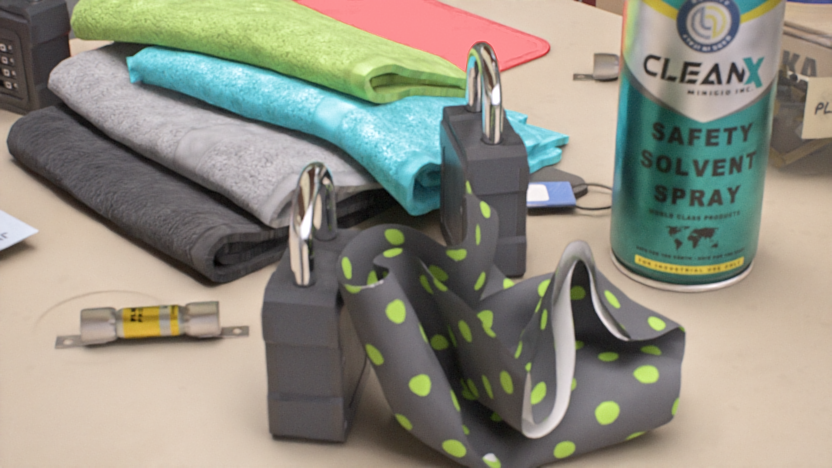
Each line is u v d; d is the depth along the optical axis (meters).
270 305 0.485
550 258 0.626
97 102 0.693
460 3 0.909
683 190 0.577
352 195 0.646
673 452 0.505
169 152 0.652
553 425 0.481
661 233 0.589
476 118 0.609
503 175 0.584
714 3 0.539
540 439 0.493
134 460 0.504
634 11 0.560
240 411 0.529
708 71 0.552
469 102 0.610
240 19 0.677
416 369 0.478
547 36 0.857
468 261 0.498
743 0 0.540
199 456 0.506
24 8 0.728
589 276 0.516
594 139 0.731
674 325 0.520
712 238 0.586
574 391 0.501
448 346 0.521
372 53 0.660
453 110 0.613
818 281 0.607
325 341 0.488
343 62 0.646
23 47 0.740
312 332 0.488
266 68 0.678
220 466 0.501
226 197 0.642
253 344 0.568
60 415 0.528
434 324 0.517
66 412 0.530
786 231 0.645
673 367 0.501
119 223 0.643
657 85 0.562
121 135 0.679
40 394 0.540
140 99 0.693
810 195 0.675
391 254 0.504
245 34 0.670
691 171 0.572
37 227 0.654
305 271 0.484
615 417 0.495
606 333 0.534
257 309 0.591
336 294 0.483
